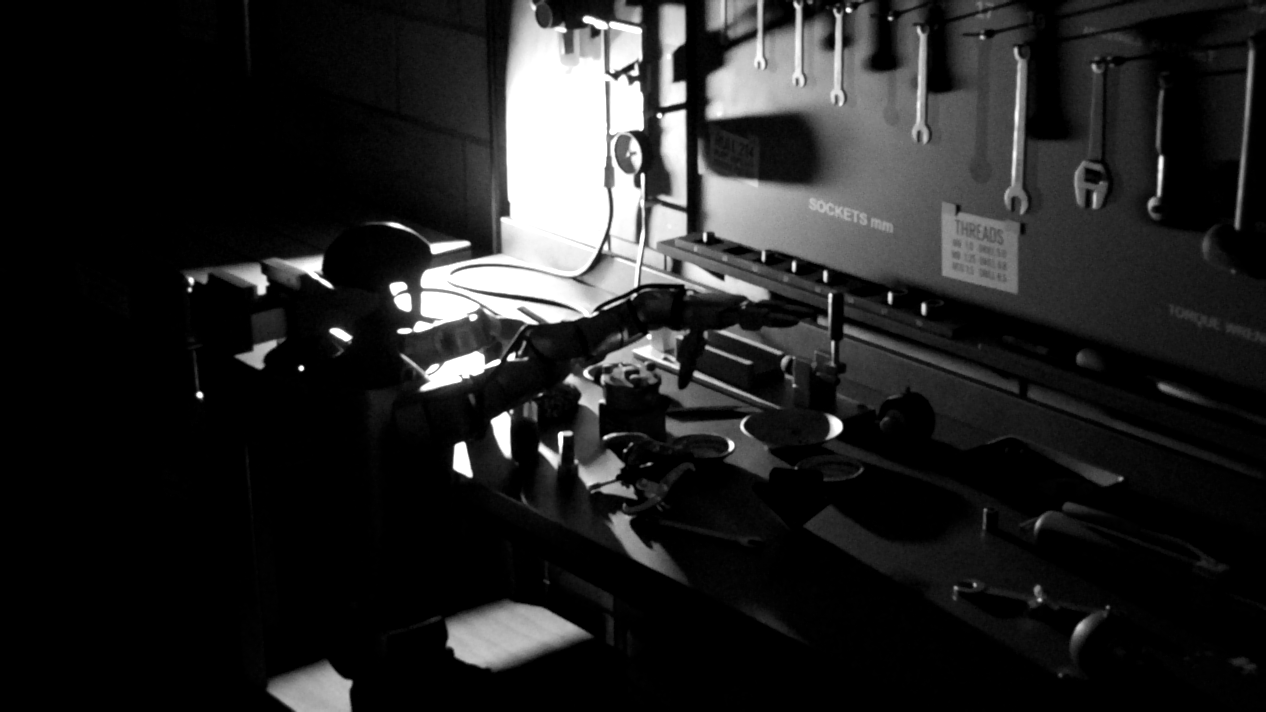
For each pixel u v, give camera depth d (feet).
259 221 14.151
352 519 9.576
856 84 10.923
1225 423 9.238
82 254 14.273
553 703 12.829
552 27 12.380
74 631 15.123
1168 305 9.694
